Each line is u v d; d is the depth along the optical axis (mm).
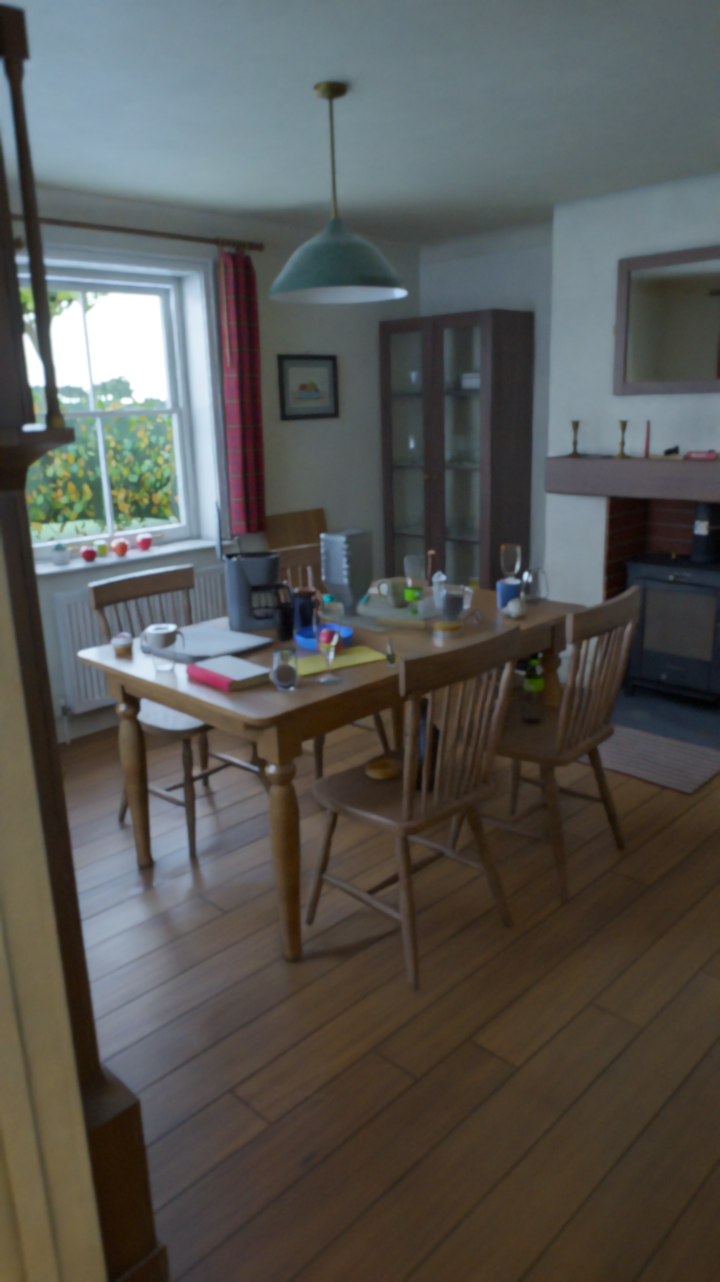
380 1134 1839
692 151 3293
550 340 4750
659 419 3986
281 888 2350
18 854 839
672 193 3736
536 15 2069
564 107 2743
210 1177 1749
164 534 4476
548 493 4477
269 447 4675
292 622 2785
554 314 4242
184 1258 1583
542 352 4799
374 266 2502
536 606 3138
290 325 4641
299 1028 2160
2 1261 901
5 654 800
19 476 1174
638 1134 1818
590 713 2670
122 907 2709
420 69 2389
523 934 2510
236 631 2912
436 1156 1781
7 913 841
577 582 4467
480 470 4768
